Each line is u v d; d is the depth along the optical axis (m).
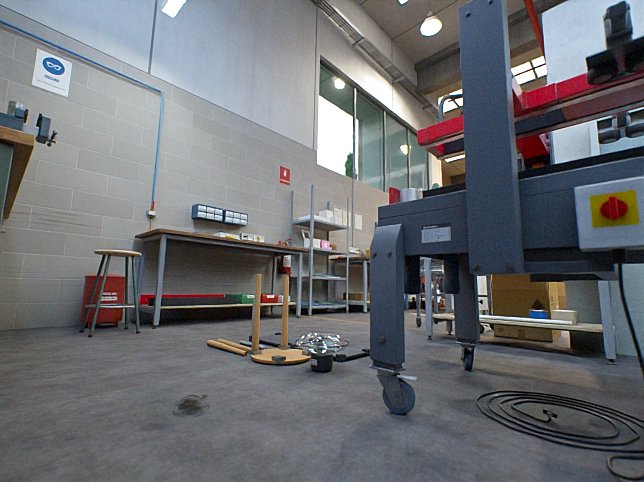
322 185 5.277
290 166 4.787
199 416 0.915
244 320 3.446
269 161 4.502
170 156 3.497
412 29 7.171
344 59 6.029
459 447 0.769
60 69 2.853
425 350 1.978
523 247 0.805
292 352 1.720
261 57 4.555
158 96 3.458
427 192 1.182
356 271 5.753
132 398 1.047
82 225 2.874
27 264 2.590
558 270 0.755
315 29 5.481
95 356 1.631
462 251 0.907
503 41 0.841
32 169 2.661
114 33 3.198
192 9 3.838
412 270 1.133
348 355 1.666
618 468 0.696
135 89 3.295
